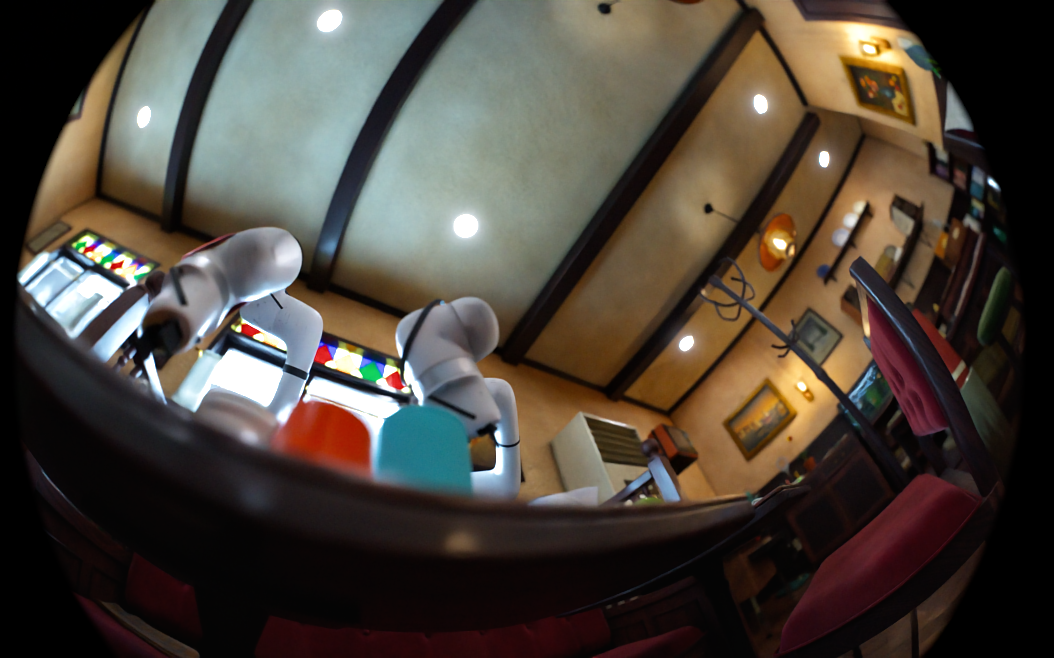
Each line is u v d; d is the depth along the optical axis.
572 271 2.113
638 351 2.910
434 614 0.179
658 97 1.500
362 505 0.080
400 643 0.586
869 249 1.679
